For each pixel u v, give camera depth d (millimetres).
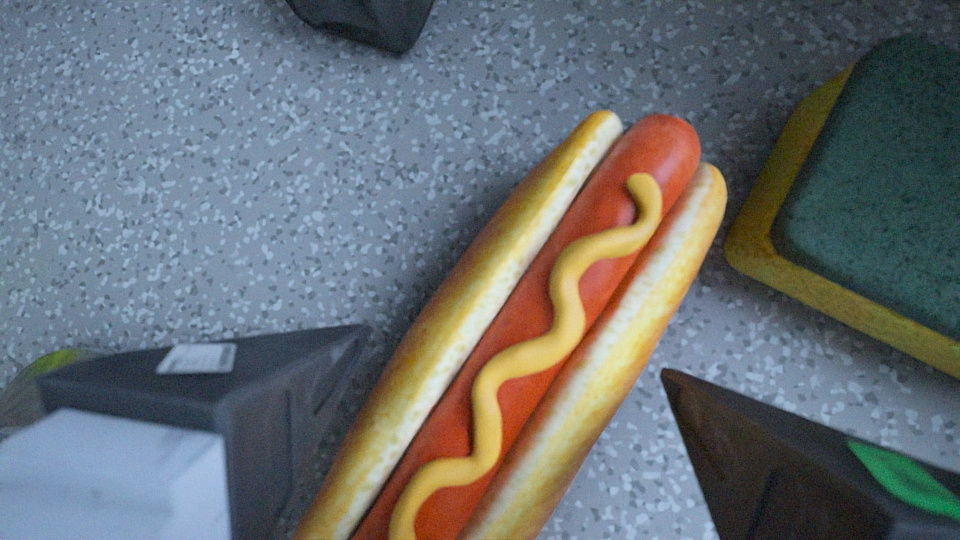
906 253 94
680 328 128
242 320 146
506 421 87
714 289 128
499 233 98
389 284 141
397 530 81
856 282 95
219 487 52
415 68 150
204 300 149
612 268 87
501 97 145
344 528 90
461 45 149
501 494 87
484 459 83
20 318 158
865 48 132
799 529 55
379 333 140
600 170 93
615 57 142
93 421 51
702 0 140
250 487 59
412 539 81
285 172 152
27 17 176
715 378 125
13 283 160
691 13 140
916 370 119
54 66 171
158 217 156
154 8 168
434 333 96
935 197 95
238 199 153
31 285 159
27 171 166
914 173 96
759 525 64
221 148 156
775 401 122
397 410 92
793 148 115
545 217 93
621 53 141
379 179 147
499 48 147
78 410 52
